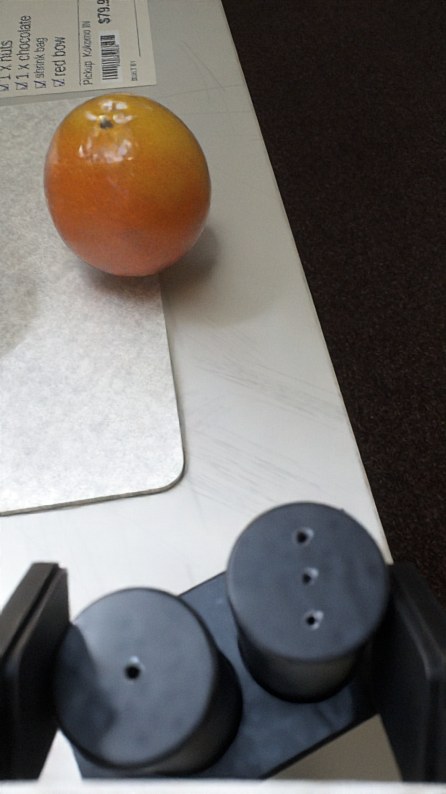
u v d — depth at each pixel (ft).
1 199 1.177
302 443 0.948
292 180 5.412
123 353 1.011
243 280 1.098
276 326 1.051
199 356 1.024
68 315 1.048
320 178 5.419
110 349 1.015
